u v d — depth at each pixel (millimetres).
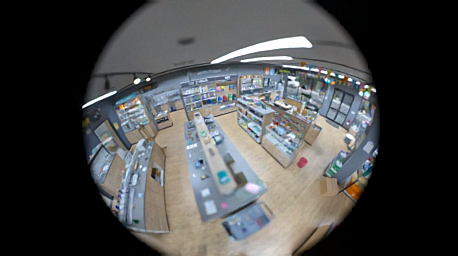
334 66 1128
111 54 214
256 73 5659
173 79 3735
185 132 2784
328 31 232
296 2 132
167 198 1665
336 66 1049
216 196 1217
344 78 907
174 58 1304
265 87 6601
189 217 1343
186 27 420
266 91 6484
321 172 1865
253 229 745
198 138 2488
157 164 2148
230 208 1041
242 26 521
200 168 1697
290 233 833
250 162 2718
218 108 5168
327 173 1636
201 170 1657
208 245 809
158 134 4223
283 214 1276
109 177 1048
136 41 299
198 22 392
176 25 351
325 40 373
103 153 1304
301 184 1791
